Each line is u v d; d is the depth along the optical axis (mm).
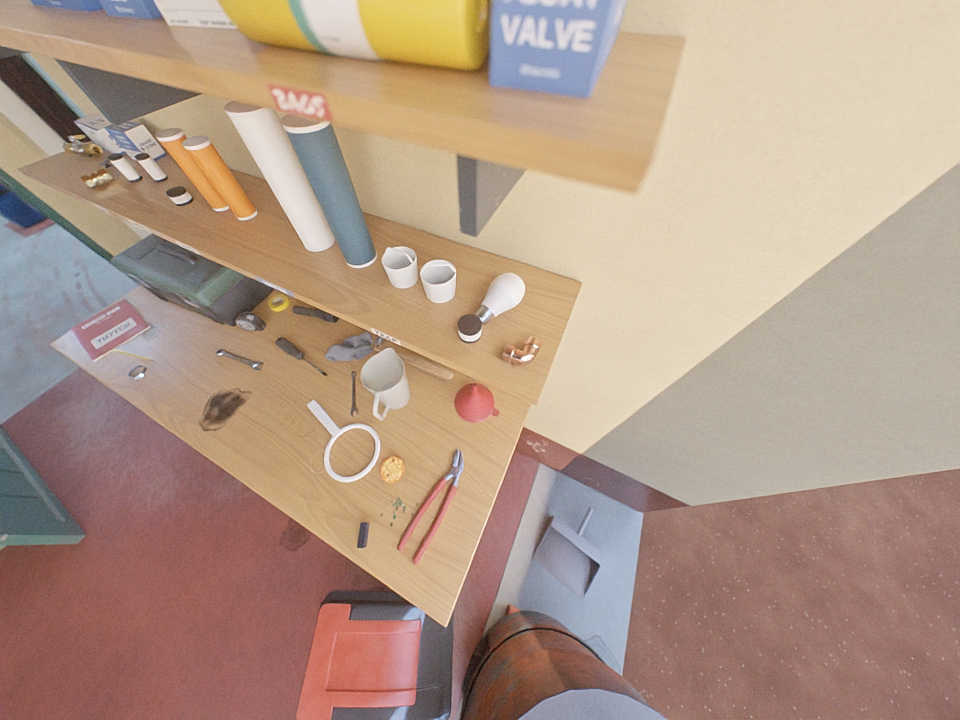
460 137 191
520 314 520
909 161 284
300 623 1245
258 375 918
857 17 241
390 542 676
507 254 600
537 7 174
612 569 1341
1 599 1294
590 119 180
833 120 286
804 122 295
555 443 1276
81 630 1237
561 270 569
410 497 726
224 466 769
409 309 528
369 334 982
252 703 1121
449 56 213
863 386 471
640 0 285
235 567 1352
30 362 1968
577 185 438
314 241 597
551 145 171
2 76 1273
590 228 479
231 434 816
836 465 625
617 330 620
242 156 756
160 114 780
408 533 674
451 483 743
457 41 201
